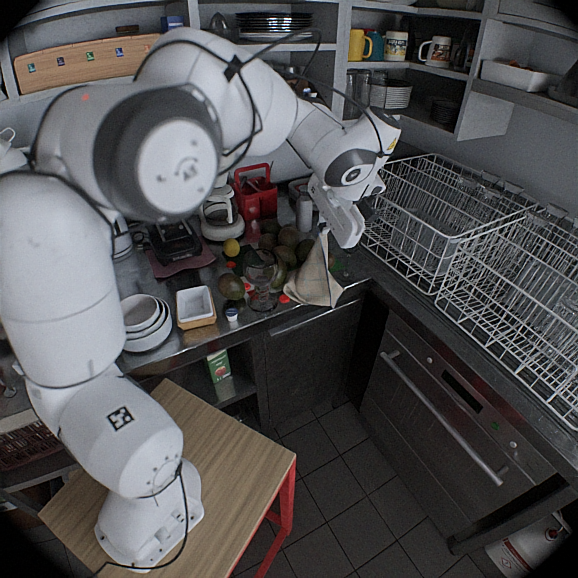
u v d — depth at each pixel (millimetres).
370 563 1123
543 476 677
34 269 233
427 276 967
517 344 782
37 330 255
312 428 1550
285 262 992
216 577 501
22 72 612
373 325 2062
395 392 1152
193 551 531
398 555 1141
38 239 228
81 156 230
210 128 251
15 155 710
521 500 1272
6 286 232
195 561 519
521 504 1257
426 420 1036
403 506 1283
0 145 678
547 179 1073
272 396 1214
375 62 1029
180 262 1058
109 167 214
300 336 1072
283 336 1024
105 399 353
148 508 492
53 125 254
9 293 235
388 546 1170
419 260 1038
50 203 231
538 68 944
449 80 1270
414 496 1266
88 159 226
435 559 1122
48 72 643
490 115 1051
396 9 947
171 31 279
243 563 1118
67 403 349
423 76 1371
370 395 1324
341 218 725
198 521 569
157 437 338
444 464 1013
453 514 1040
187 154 232
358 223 696
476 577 1051
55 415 346
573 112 709
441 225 1011
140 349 766
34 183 231
